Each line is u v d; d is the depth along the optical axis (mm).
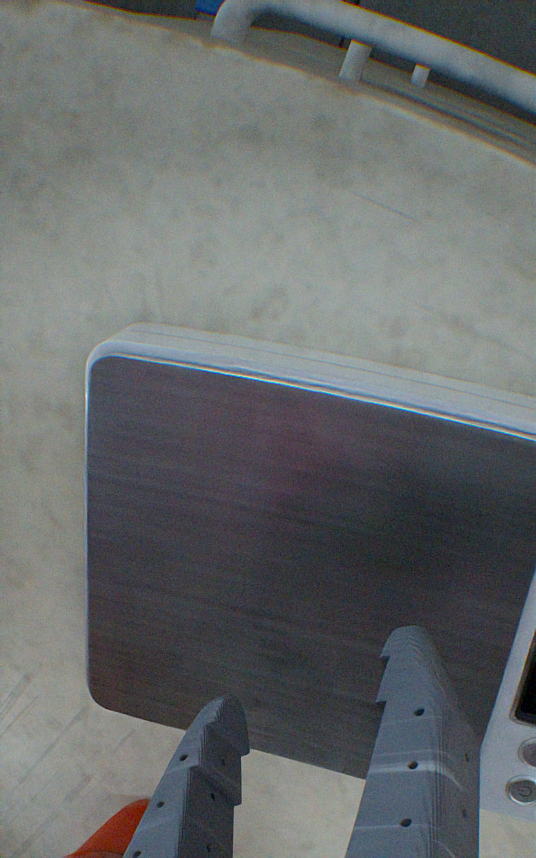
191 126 178
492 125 511
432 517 195
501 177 167
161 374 193
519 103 237
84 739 296
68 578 260
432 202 174
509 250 175
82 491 242
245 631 227
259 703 238
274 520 207
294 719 238
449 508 192
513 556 194
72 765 304
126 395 199
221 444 199
